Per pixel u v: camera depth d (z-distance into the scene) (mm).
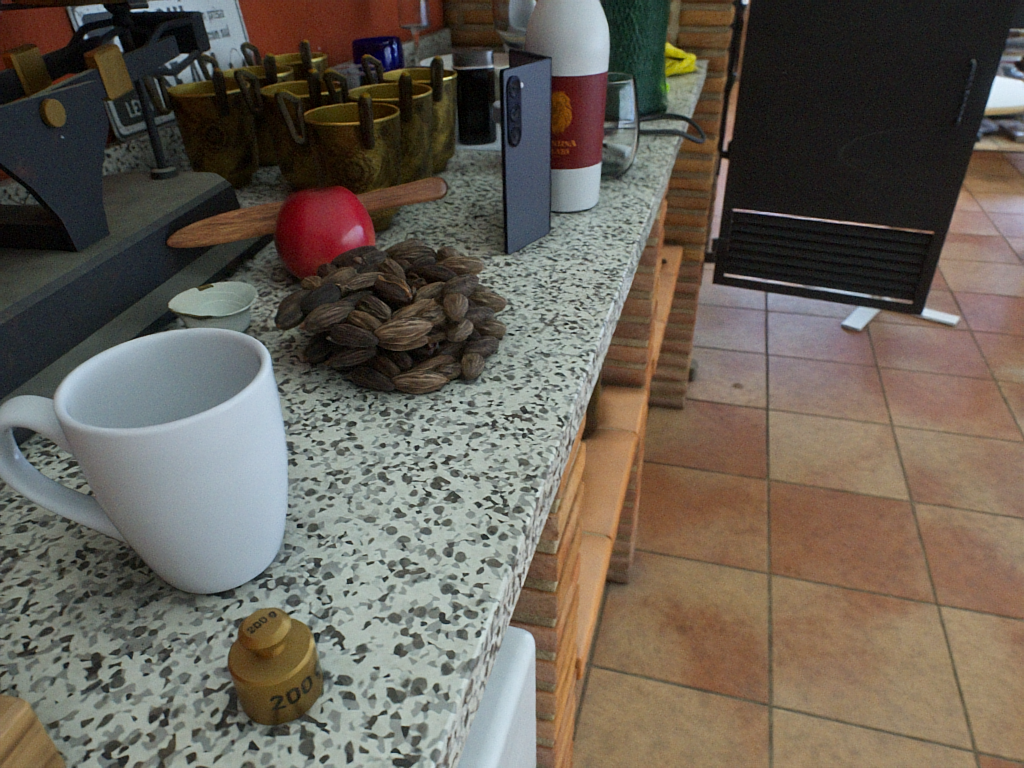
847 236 1812
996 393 2127
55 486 326
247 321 541
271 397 309
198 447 281
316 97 757
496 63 1566
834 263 1857
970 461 1866
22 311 454
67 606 333
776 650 1399
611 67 1083
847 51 1609
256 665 273
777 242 1886
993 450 1902
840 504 1742
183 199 622
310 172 817
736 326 2516
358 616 325
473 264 503
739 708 1298
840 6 1574
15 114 463
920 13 1522
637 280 1176
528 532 376
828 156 1729
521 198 664
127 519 296
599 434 1164
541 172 678
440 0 1693
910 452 1904
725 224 1912
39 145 483
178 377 345
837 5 1576
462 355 512
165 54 614
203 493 292
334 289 484
